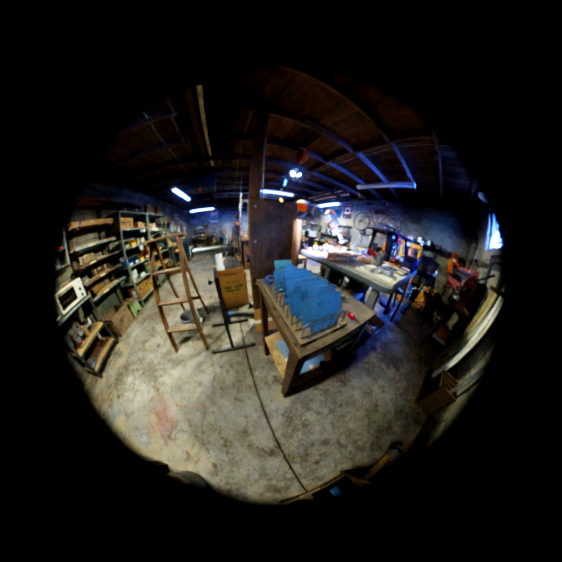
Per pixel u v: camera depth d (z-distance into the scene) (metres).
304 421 0.470
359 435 0.266
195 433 0.261
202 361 0.858
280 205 0.887
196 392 0.571
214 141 0.615
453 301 0.449
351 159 1.162
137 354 0.609
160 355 0.747
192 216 4.845
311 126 0.588
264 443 0.314
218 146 0.720
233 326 1.350
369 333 1.005
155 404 0.305
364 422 0.350
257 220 0.879
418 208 1.313
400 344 0.933
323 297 0.356
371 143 0.577
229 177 2.245
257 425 0.439
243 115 0.449
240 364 0.911
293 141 1.008
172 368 0.683
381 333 1.174
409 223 1.697
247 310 1.653
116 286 0.858
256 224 0.891
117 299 0.871
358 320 0.407
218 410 0.491
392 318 1.324
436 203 0.833
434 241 1.179
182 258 0.814
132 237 1.259
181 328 0.875
